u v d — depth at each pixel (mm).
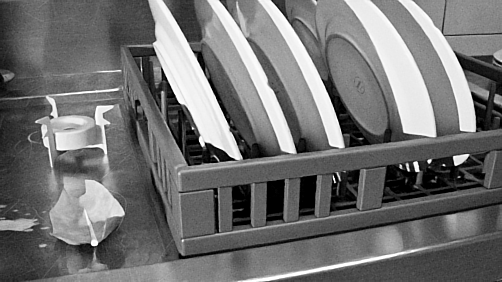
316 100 489
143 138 684
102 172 654
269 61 524
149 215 562
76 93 896
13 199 585
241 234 485
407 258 475
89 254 492
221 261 459
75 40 979
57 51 976
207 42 533
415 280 490
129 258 489
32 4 931
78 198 568
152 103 602
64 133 657
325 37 643
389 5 571
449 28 1250
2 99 862
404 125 557
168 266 450
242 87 497
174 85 612
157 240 518
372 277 471
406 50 497
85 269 470
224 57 507
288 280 443
